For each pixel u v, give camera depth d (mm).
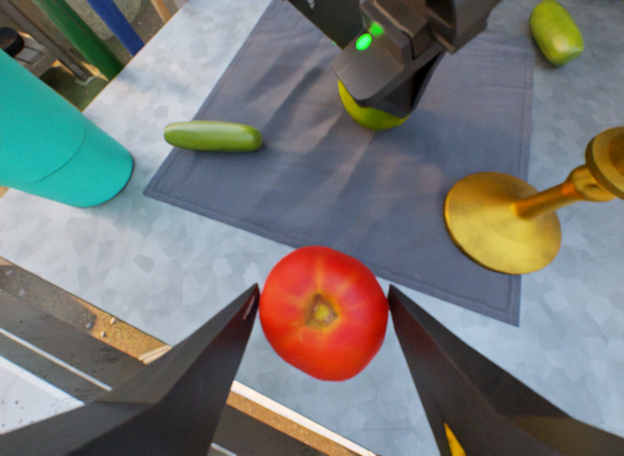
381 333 84
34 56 1202
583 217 146
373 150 167
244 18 228
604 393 115
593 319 126
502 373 53
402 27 60
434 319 73
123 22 234
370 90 72
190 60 209
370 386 119
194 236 150
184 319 133
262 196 157
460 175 158
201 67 205
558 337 124
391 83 70
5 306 152
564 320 126
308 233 147
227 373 75
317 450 131
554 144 166
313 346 78
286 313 80
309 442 787
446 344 62
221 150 161
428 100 182
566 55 176
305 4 129
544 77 189
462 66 194
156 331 131
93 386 112
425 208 150
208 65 206
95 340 153
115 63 203
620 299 129
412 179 158
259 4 235
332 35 146
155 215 156
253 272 141
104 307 137
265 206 155
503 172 158
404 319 81
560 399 114
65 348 134
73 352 133
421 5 54
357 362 78
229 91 192
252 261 143
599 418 111
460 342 63
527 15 216
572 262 137
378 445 110
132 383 52
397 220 148
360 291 84
